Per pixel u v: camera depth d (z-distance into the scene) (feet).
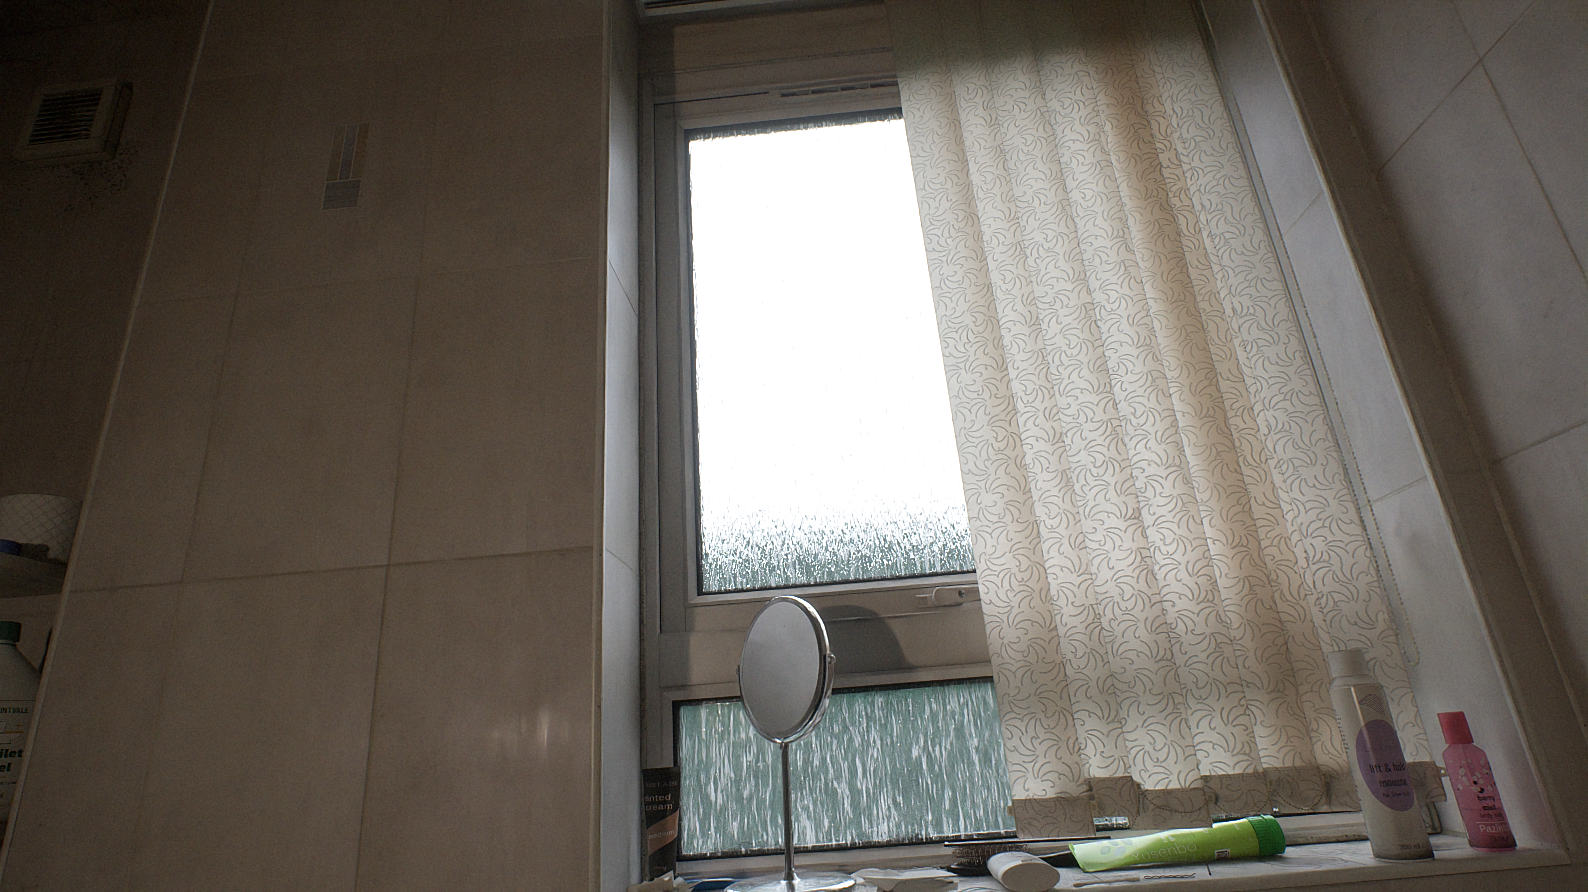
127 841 2.973
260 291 3.786
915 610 3.749
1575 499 2.743
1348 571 3.290
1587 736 2.766
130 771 3.060
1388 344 3.318
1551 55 2.678
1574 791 2.717
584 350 3.558
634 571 3.735
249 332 3.707
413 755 3.015
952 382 3.765
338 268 3.798
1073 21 4.344
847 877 2.993
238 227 3.923
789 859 3.004
